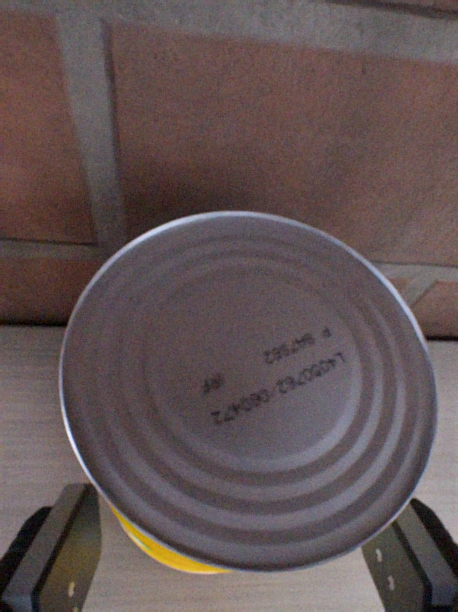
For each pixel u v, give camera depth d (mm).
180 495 79
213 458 83
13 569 93
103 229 151
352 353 98
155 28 96
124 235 154
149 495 79
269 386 91
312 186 136
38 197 137
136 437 83
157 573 160
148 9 92
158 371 90
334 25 96
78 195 137
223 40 98
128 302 96
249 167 129
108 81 105
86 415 84
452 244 163
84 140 120
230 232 109
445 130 120
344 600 164
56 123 115
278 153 125
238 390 90
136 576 159
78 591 102
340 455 87
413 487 85
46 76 104
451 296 195
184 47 99
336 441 88
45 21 94
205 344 94
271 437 86
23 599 81
